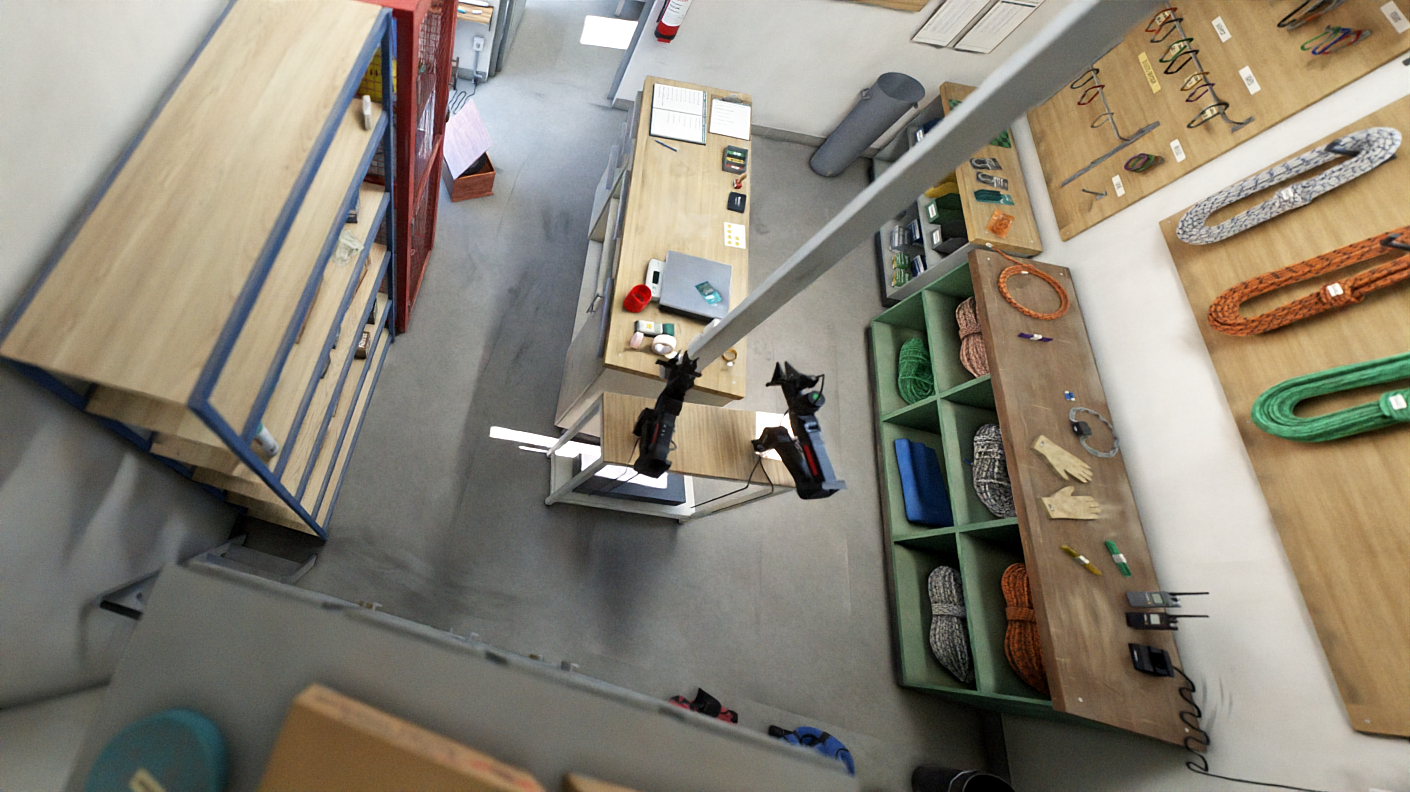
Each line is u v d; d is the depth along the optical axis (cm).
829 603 262.6
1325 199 181.6
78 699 161.0
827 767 80.6
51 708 147.2
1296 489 171.3
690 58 361.5
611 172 314.0
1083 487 211.4
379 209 202.4
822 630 257.5
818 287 340.3
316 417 206.2
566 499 269.0
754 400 307.4
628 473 262.9
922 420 280.8
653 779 78.1
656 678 248.5
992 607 221.4
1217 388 196.5
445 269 343.6
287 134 124.9
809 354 320.2
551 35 442.5
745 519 279.2
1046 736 218.7
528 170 379.8
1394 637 147.8
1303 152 189.6
